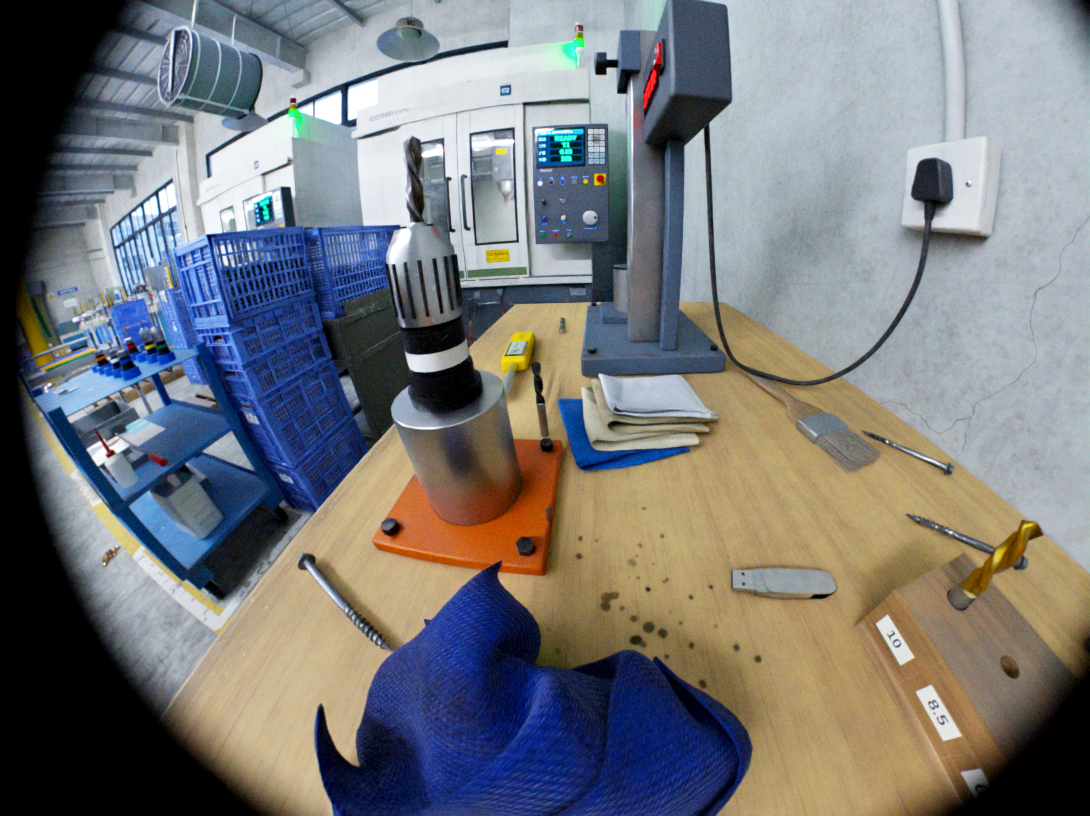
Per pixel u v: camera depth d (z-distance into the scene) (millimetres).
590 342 424
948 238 187
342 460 1033
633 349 397
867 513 156
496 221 2690
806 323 446
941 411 200
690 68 179
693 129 259
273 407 719
